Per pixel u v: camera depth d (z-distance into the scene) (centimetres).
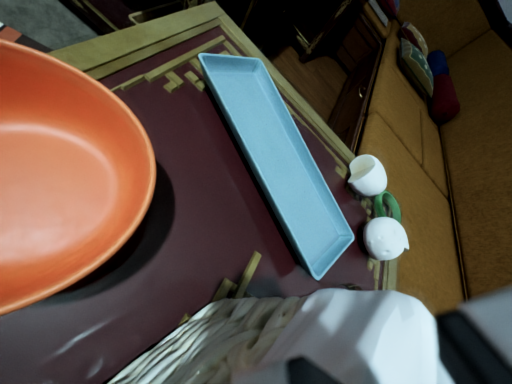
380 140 85.7
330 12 172.0
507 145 106.2
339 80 190.5
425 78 142.1
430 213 90.5
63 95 11.6
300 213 22.9
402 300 5.2
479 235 90.5
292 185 23.7
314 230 23.3
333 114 146.5
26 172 11.4
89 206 12.5
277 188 22.2
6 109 11.4
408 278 62.9
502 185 96.1
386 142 88.5
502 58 149.5
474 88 151.7
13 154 11.4
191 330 12.0
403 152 96.4
